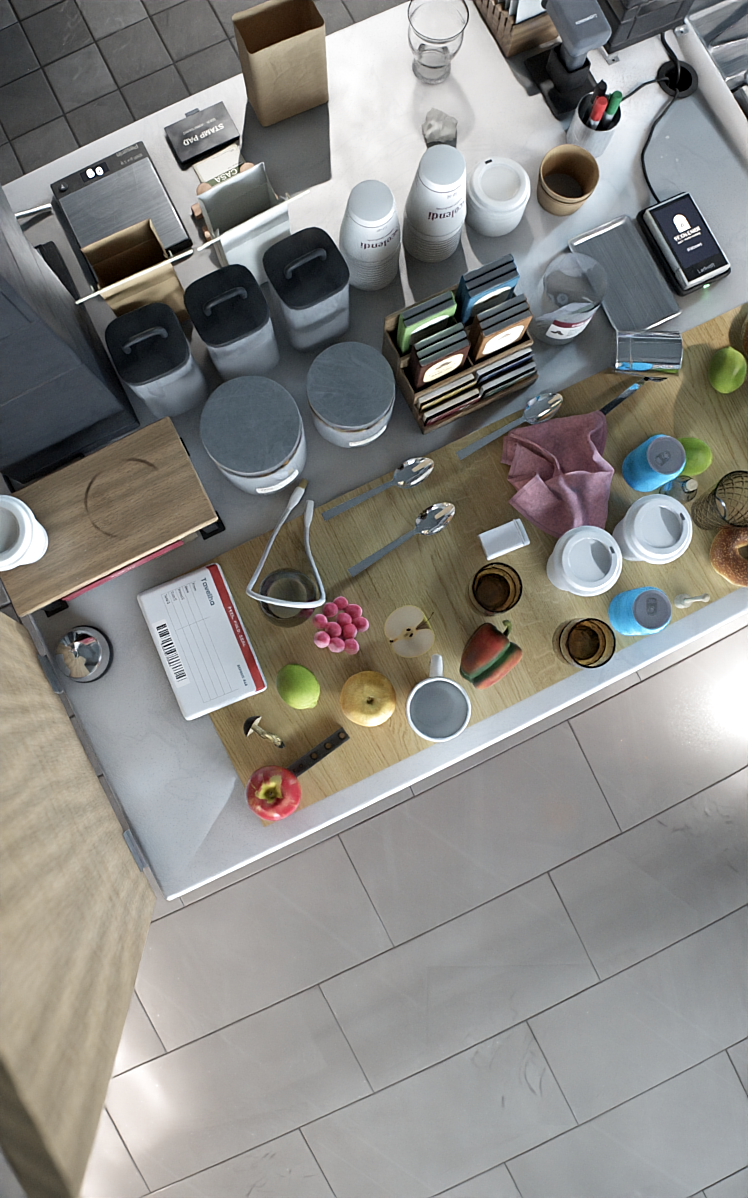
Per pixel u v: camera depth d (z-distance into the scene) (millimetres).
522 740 2299
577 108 1408
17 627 1326
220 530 1450
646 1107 2242
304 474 1458
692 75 1498
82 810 1130
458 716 1397
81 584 1323
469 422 1463
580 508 1440
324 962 2266
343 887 2278
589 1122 2240
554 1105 2243
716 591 1444
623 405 1462
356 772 1428
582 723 2302
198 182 1488
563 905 2276
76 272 1478
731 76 1563
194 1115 2242
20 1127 474
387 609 1443
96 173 1462
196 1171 2232
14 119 2399
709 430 1460
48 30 2416
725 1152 2235
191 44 2411
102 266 1325
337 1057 2251
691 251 1445
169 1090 2246
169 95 2402
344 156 1490
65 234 1483
